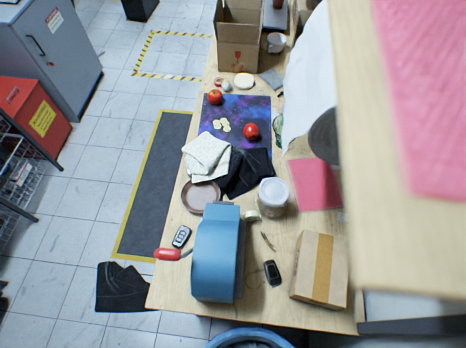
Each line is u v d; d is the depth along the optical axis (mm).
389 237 176
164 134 2284
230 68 1372
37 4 1752
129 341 1557
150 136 2278
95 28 3012
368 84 246
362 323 799
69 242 1835
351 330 831
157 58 2767
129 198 1999
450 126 222
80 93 2281
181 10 3196
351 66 257
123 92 2530
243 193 1057
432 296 165
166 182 2061
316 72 588
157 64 2722
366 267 167
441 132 211
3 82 1864
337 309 835
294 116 663
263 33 1560
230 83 1298
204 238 750
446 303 544
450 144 202
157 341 1558
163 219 1916
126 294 1678
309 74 638
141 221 1907
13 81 1869
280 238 972
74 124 2336
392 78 247
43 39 1832
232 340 899
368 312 863
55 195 2005
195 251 729
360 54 266
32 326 1588
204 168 1044
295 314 852
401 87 238
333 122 545
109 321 1606
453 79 237
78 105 2272
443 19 284
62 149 2208
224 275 711
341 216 1015
